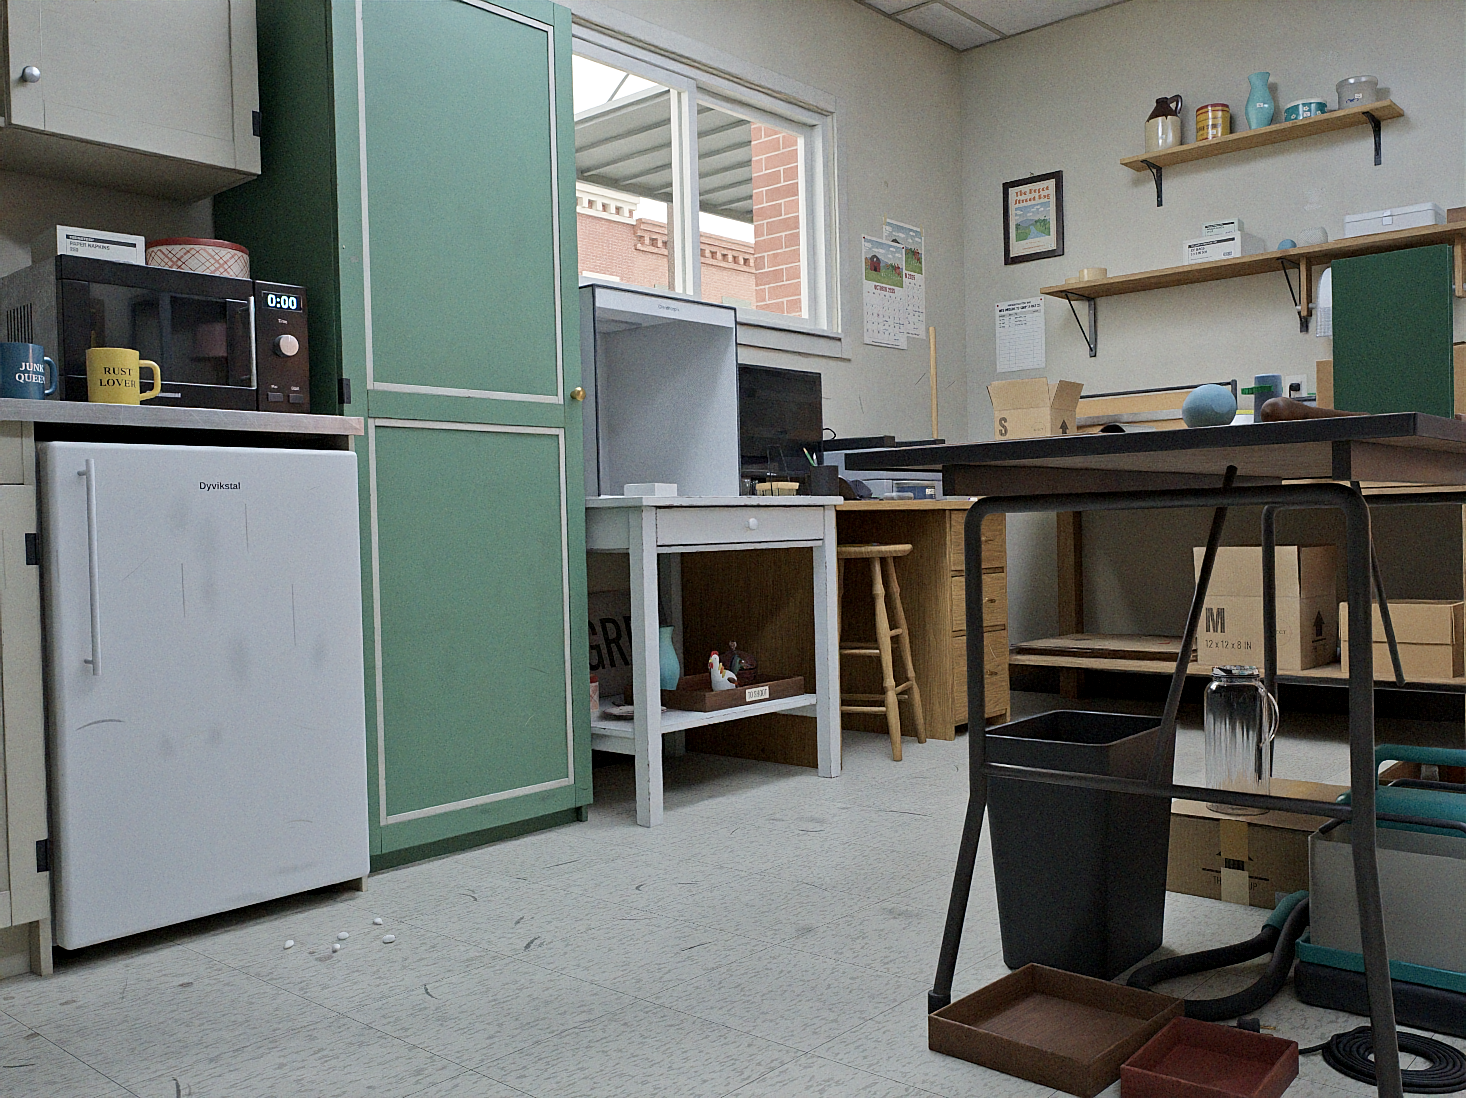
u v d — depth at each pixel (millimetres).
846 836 2792
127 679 2079
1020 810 1902
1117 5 4753
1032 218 4997
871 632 4162
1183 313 4623
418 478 2640
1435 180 4071
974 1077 1564
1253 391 1637
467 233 2738
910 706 3928
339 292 2501
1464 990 1636
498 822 2780
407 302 2623
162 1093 1576
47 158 2431
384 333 2582
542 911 2295
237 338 2396
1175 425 4419
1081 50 4853
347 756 2380
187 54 2474
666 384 3523
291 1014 1828
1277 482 2670
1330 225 4283
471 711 2737
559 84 2927
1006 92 5068
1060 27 4907
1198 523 4610
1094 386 4859
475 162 2755
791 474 4093
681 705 3265
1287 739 3853
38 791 1993
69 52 2310
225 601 2205
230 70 2539
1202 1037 1617
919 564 4031
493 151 2792
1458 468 1759
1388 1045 1391
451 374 2704
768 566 3676
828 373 4525
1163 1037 1591
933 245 5047
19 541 1975
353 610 2392
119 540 2071
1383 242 3964
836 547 3532
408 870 2600
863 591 4178
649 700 2919
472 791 2737
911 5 4728
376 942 2143
